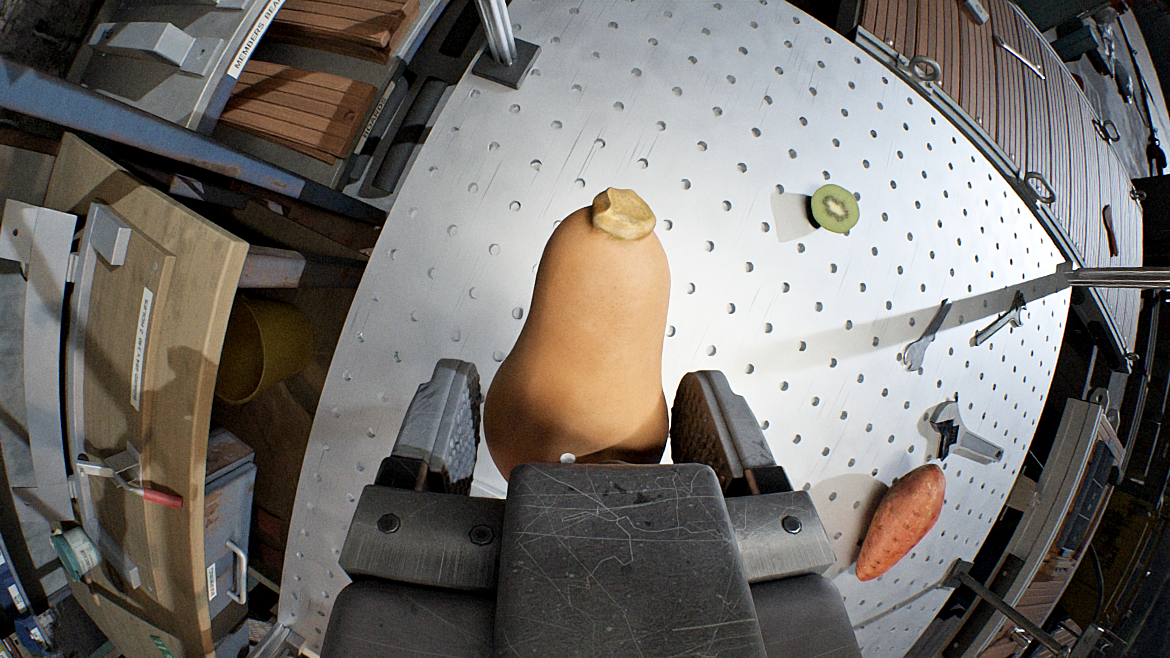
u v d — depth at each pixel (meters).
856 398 0.459
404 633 0.051
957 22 0.579
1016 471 0.474
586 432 0.114
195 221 0.340
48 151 0.292
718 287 0.450
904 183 0.446
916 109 0.441
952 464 0.468
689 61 0.449
